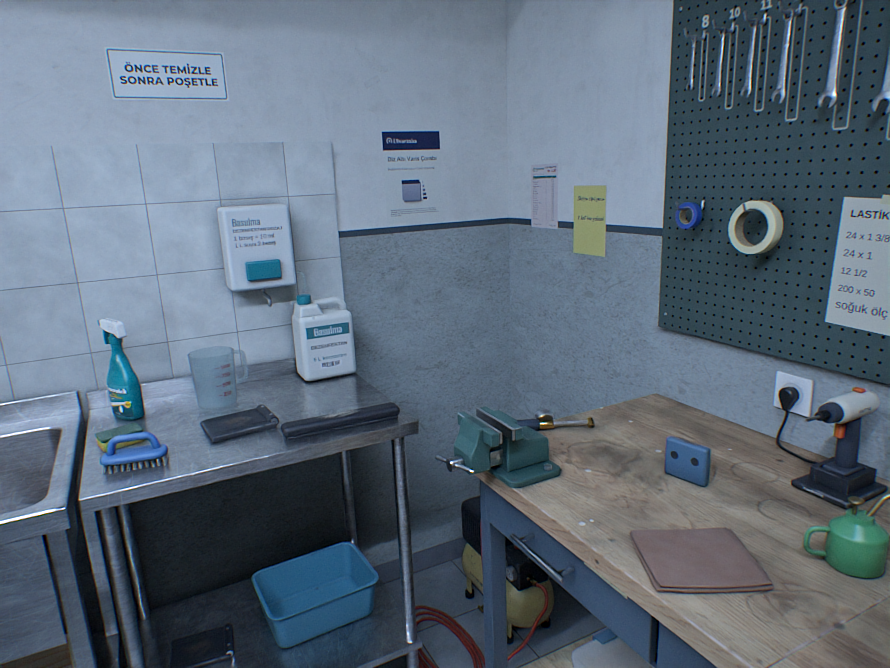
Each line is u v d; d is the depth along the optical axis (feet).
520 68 6.846
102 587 5.988
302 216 6.335
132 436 4.474
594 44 5.784
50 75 5.168
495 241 7.480
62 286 5.494
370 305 6.906
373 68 6.384
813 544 3.374
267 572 6.280
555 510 3.824
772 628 2.780
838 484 3.787
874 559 3.042
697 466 4.011
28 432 5.311
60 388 5.650
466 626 6.954
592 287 6.324
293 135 6.157
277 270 5.934
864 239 3.854
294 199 6.263
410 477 7.613
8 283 5.307
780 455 4.412
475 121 7.035
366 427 5.063
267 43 5.877
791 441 4.596
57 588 4.145
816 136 4.024
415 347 7.275
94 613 6.219
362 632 5.904
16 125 5.132
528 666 5.513
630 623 3.406
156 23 5.436
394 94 6.541
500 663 5.200
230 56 5.756
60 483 4.324
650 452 4.546
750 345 4.694
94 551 5.887
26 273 5.351
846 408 3.657
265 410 5.298
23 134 5.165
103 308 5.677
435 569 7.987
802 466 4.239
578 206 6.322
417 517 7.783
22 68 5.073
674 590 3.030
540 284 7.121
